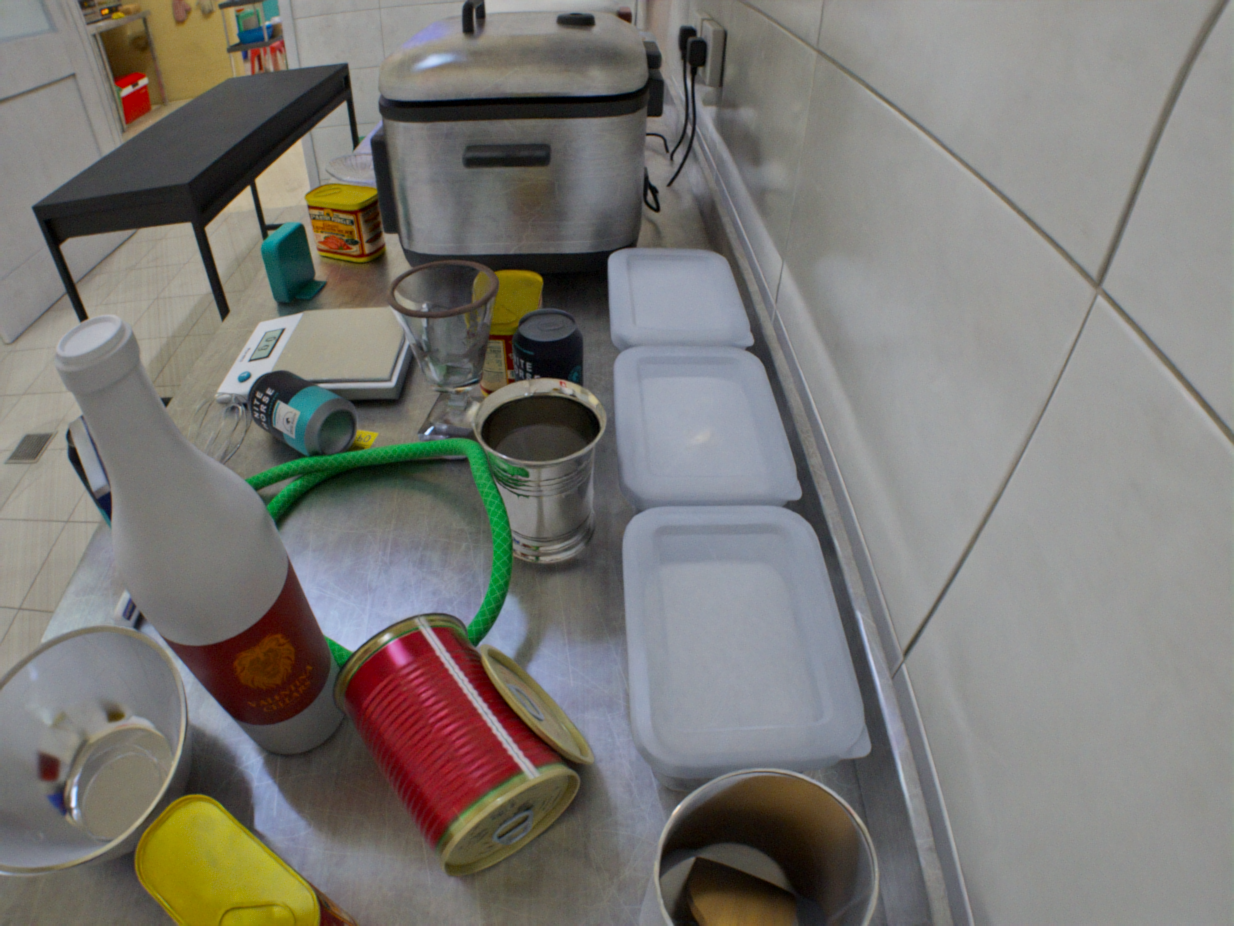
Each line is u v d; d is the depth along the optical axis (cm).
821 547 47.9
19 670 34.7
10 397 202.2
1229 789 15.4
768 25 64.7
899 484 41.0
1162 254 18.6
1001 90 26.9
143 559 26.6
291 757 39.4
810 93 54.1
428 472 57.9
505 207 73.0
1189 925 16.2
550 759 33.4
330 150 286.5
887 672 38.2
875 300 43.9
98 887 31.6
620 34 70.1
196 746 39.1
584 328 74.0
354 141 242.4
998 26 26.1
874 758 37.1
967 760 31.2
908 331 39.2
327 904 28.4
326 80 206.2
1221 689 16.1
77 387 22.0
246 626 30.6
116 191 137.2
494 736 32.9
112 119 269.5
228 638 30.2
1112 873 19.6
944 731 33.9
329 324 69.5
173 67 492.8
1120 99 19.4
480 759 31.8
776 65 63.2
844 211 48.5
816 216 54.9
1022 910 24.5
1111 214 20.9
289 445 60.0
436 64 63.0
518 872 35.3
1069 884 21.8
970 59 29.0
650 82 75.1
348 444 58.1
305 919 25.8
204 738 39.6
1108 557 22.0
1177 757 17.5
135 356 23.4
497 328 58.9
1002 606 29.3
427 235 75.4
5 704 33.7
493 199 72.3
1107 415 22.1
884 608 42.9
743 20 75.1
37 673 35.7
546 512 47.9
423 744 32.5
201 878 26.5
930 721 35.6
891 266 41.1
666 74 152.7
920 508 38.1
